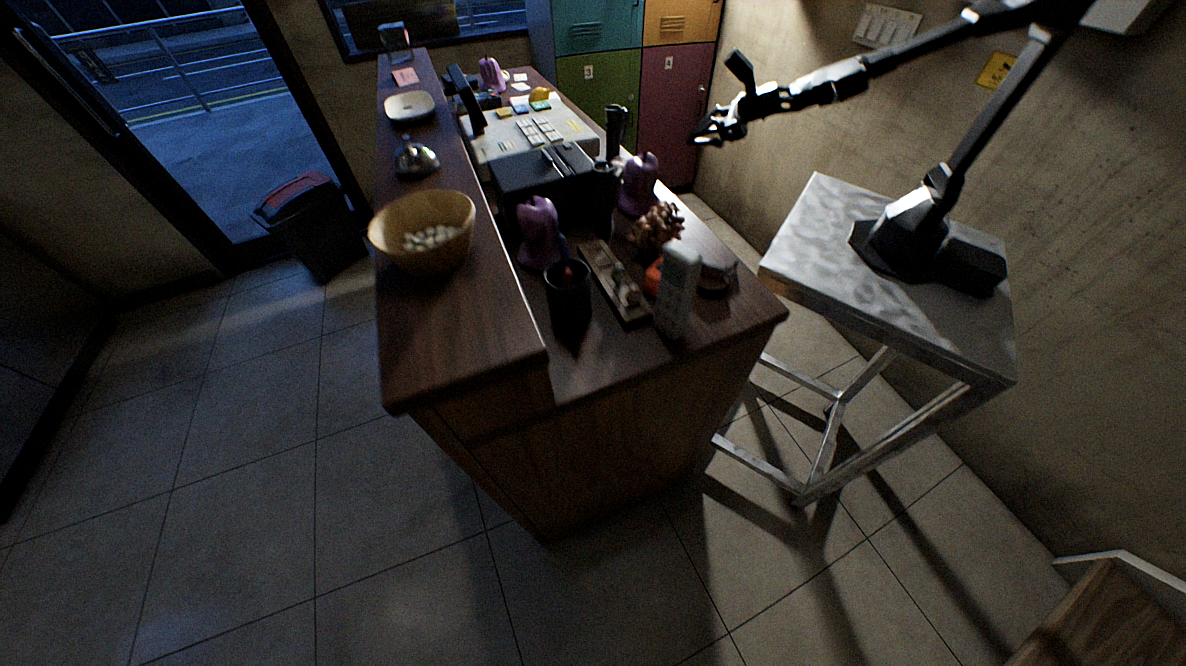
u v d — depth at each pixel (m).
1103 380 0.885
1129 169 0.738
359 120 1.773
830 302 0.657
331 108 1.680
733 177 2.093
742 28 1.637
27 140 1.253
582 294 0.526
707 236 0.733
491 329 0.418
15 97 1.165
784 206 1.816
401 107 0.865
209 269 1.929
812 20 1.322
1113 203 0.778
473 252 0.504
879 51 0.516
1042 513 1.104
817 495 1.098
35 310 1.398
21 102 1.180
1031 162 0.897
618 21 1.551
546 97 1.138
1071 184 0.837
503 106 1.198
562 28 1.487
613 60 1.673
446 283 0.466
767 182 1.865
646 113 1.950
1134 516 0.887
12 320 1.307
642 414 0.653
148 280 1.815
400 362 0.389
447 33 1.789
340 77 1.608
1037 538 1.135
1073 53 0.758
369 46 1.687
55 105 1.226
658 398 0.630
